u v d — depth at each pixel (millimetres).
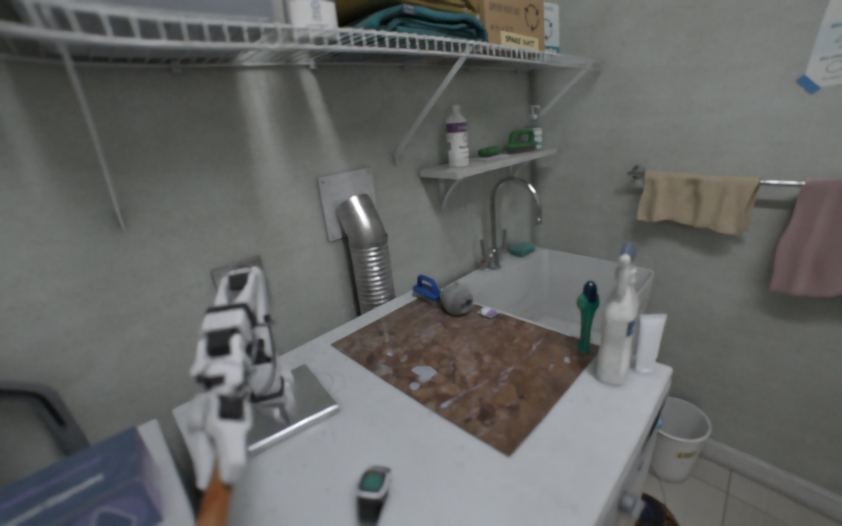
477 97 1308
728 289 1240
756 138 1061
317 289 997
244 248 835
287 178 877
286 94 832
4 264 558
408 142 1124
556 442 530
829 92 937
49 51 521
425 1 731
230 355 439
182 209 725
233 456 345
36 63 544
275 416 605
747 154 1088
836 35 905
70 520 393
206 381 395
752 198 1078
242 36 553
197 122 712
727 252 1209
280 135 843
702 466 1435
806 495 1256
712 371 1358
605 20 1246
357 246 963
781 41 965
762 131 1046
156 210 691
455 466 511
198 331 790
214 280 793
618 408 576
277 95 817
